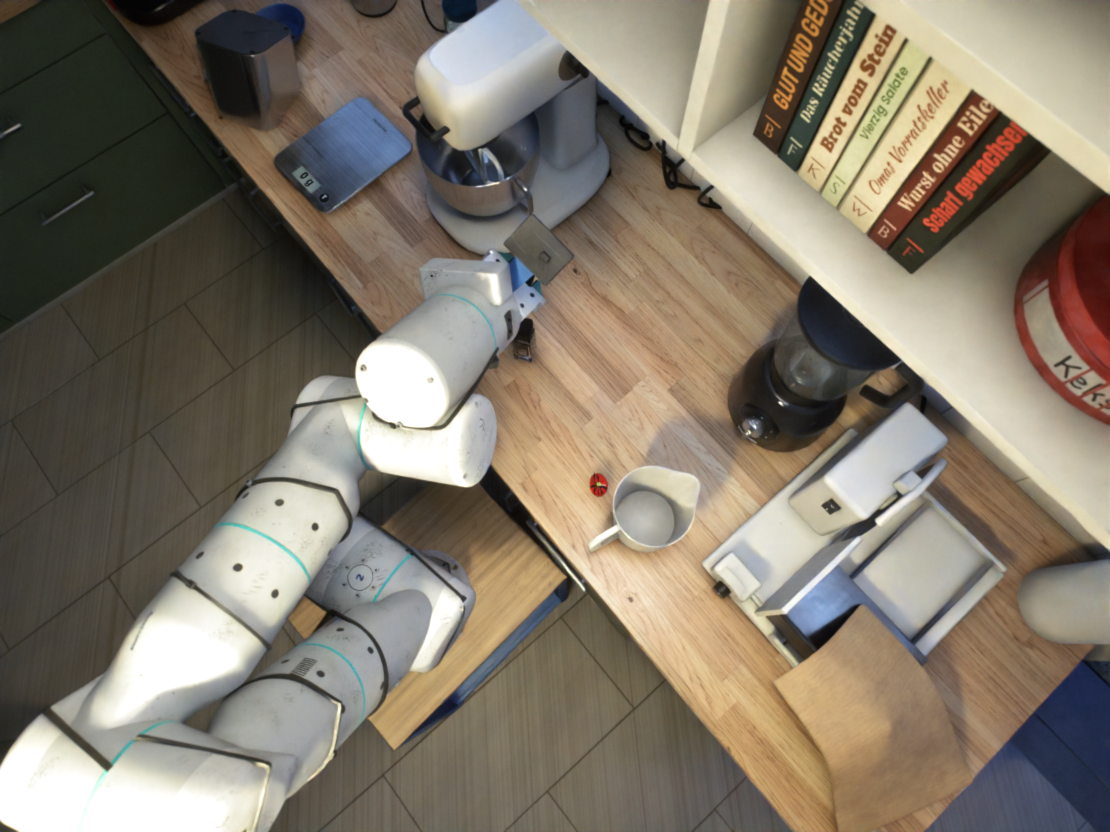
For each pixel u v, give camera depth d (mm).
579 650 1936
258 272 2317
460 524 1318
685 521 1047
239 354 2227
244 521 643
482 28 1014
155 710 561
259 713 609
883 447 965
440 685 1232
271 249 2343
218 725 602
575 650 1936
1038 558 1110
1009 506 1136
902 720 946
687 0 753
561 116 1184
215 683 587
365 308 1264
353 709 693
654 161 1351
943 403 1159
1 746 1531
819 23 552
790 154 673
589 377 1216
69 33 1661
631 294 1264
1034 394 611
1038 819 1795
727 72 617
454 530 1315
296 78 1387
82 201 1953
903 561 1092
